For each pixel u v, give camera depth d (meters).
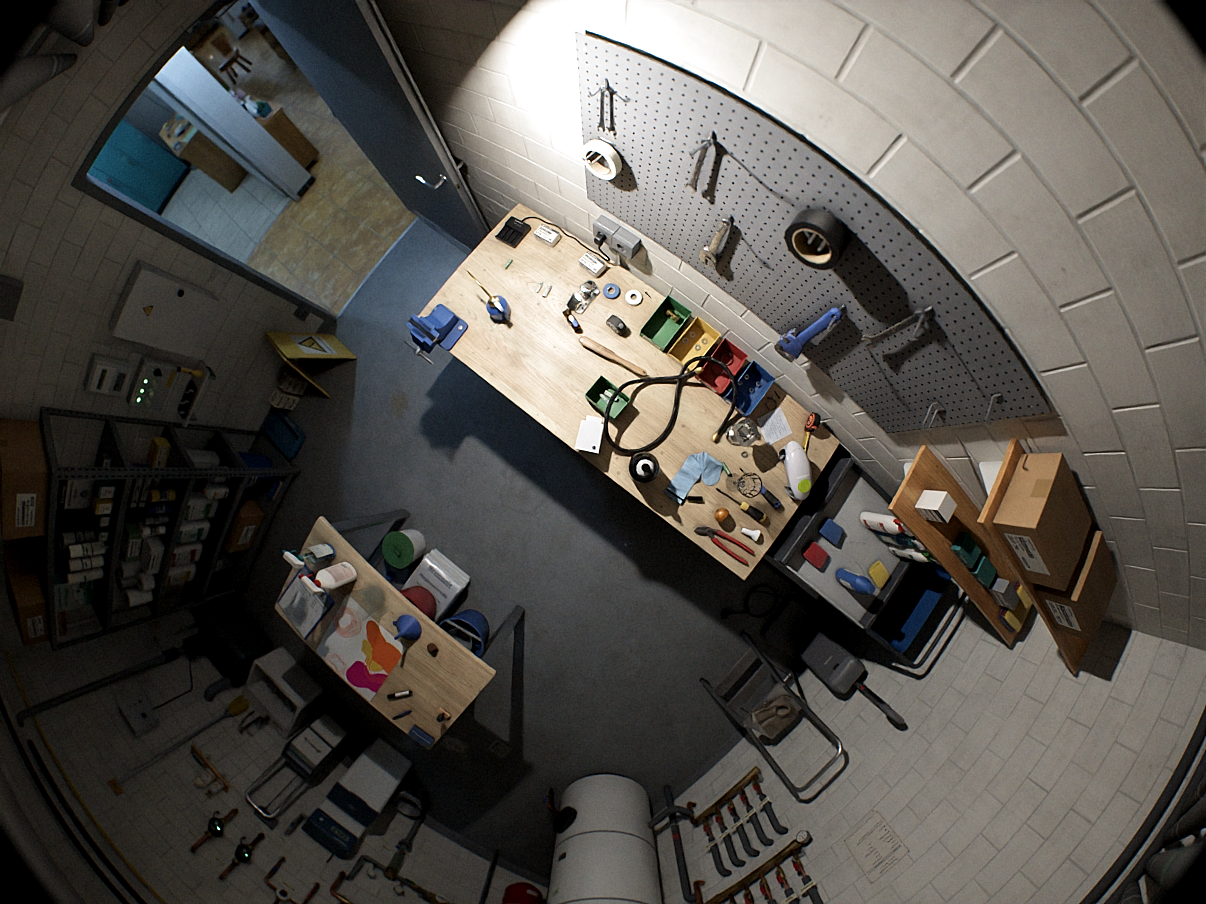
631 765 2.265
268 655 2.088
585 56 0.573
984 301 0.497
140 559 1.271
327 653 1.448
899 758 1.155
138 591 1.243
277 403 2.135
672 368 1.440
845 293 0.767
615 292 1.433
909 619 1.507
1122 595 0.507
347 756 2.250
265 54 2.502
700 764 2.265
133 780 0.647
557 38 0.568
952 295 0.533
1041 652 0.858
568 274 1.451
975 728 0.930
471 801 2.248
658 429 1.433
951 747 0.969
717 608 2.303
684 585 2.308
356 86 0.893
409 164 1.401
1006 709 0.855
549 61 0.650
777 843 1.279
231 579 2.194
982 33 0.150
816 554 1.410
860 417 1.206
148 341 1.022
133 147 1.436
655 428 1.434
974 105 0.247
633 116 0.686
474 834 2.233
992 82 0.198
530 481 2.325
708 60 0.470
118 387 0.960
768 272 0.906
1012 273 0.403
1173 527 0.268
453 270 2.366
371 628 1.454
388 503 2.319
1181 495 0.232
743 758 2.011
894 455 1.221
